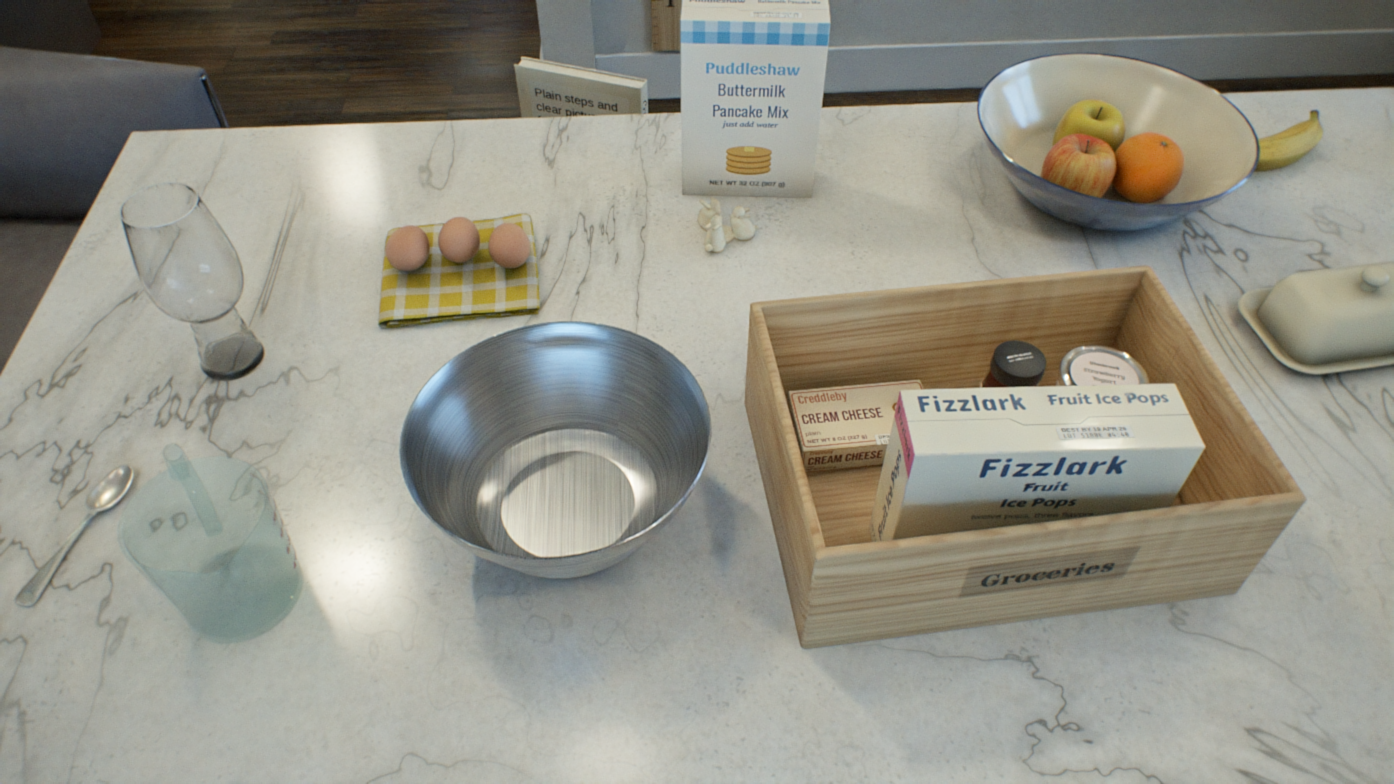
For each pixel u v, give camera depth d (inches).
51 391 37.73
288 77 120.32
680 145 48.69
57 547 33.09
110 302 41.03
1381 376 38.57
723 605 31.76
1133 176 43.58
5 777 28.01
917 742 28.80
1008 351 33.08
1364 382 38.36
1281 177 47.17
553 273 42.36
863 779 28.08
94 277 42.05
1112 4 113.66
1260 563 32.89
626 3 109.52
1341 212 45.40
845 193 46.18
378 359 38.93
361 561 32.79
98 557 32.84
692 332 40.01
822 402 35.38
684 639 30.95
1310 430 36.73
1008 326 36.02
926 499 28.39
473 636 30.99
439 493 31.42
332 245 43.52
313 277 42.12
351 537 33.41
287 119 114.29
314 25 128.75
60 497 34.45
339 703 29.51
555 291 41.60
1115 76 47.84
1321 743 28.84
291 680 29.99
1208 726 29.16
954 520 29.25
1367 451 36.08
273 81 119.70
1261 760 28.50
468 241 40.81
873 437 34.32
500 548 32.21
